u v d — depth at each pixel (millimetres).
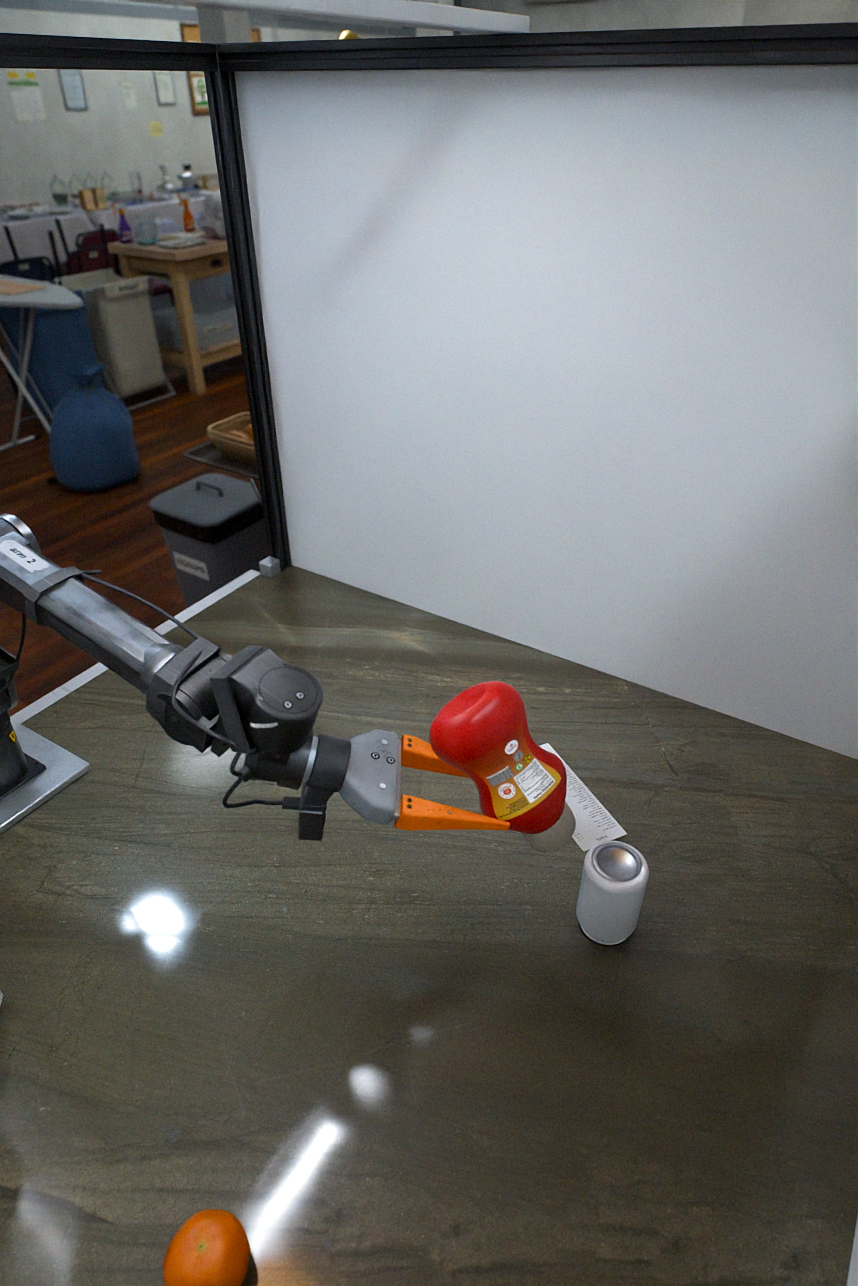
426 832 986
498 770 713
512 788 723
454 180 998
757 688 1120
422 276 1086
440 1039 772
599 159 897
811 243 828
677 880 926
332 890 915
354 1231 642
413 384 1181
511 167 953
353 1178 674
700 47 779
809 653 1052
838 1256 628
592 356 1013
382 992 812
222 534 2610
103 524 3666
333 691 1215
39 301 3519
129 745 1116
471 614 1345
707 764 1084
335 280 1165
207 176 8656
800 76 767
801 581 1010
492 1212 653
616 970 832
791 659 1070
